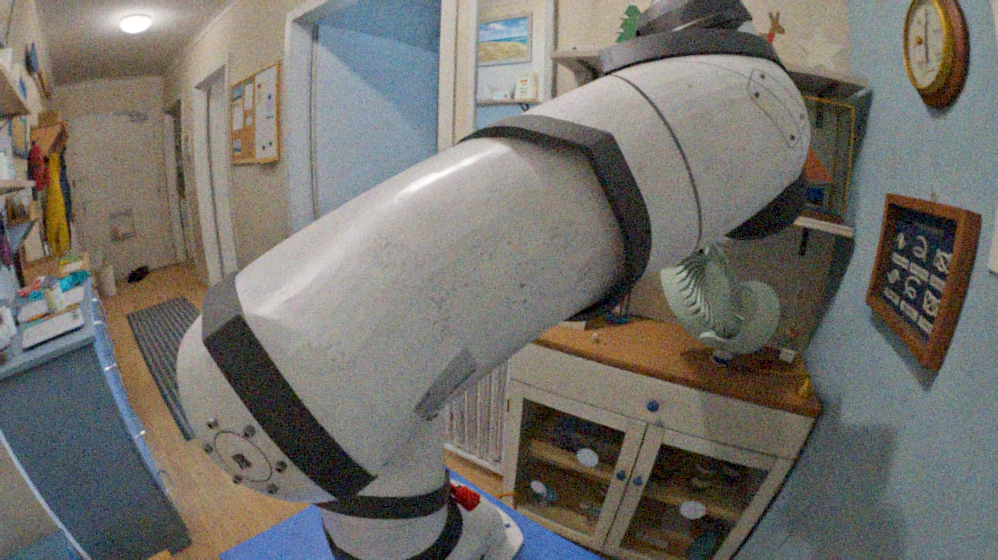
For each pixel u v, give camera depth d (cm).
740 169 14.6
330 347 11.5
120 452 69.5
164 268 380.0
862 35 46.6
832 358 61.6
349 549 23.6
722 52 15.3
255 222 224.8
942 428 20.3
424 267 14.1
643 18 23.4
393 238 14.2
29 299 74.3
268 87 180.7
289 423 10.2
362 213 15.0
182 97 278.6
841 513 36.6
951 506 13.8
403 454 23.8
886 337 40.1
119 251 325.3
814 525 43.5
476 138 17.8
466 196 15.2
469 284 14.7
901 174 38.6
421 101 257.5
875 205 49.3
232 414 10.0
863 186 55.3
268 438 10.3
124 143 302.7
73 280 91.2
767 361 74.8
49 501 45.0
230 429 10.1
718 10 18.8
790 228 77.8
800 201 23.1
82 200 269.7
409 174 16.6
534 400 98.5
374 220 14.7
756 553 63.2
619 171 13.9
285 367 10.6
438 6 258.7
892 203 38.5
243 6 185.2
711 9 18.9
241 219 238.1
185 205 401.5
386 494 22.0
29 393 45.3
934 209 26.2
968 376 17.9
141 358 192.7
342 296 12.6
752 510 70.6
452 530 28.4
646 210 14.7
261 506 114.1
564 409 94.0
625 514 91.9
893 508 24.1
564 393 92.8
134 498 71.7
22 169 101.6
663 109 14.6
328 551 35.5
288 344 10.9
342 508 21.1
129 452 72.2
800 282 79.0
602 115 15.3
